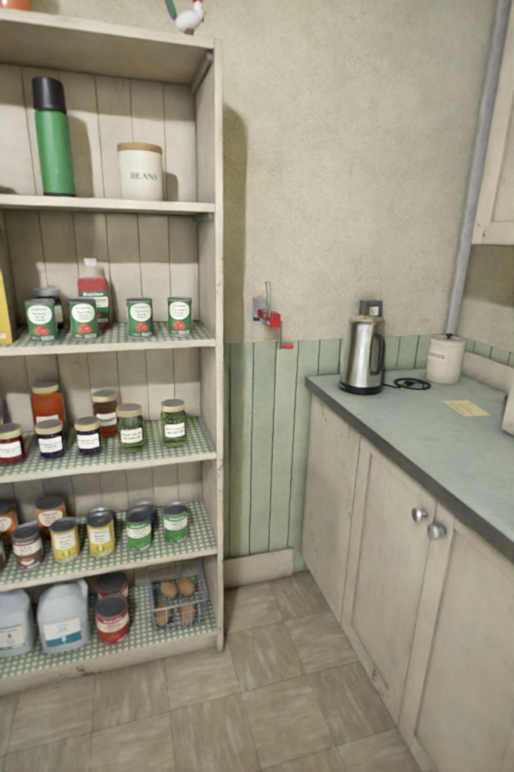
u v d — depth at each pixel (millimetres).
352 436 1396
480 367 1642
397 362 1771
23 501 1507
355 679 1497
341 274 1586
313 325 1617
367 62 1389
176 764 1245
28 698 1410
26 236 1268
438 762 1093
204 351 1422
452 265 1702
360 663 1553
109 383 1464
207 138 1149
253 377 1616
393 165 1515
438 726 1084
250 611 1755
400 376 1688
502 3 1429
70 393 1439
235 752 1278
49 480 1509
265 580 1910
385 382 1614
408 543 1154
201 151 1242
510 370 1513
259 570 1883
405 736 1215
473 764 972
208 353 1352
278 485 1794
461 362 1603
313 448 1710
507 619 853
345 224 1532
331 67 1364
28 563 1320
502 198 1142
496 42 1463
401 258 1632
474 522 866
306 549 1857
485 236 1194
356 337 1439
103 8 1165
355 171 1485
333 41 1343
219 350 1230
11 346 1092
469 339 1711
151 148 1119
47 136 1058
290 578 1928
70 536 1344
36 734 1310
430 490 990
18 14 894
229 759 1260
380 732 1339
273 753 1278
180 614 1576
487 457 1079
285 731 1335
